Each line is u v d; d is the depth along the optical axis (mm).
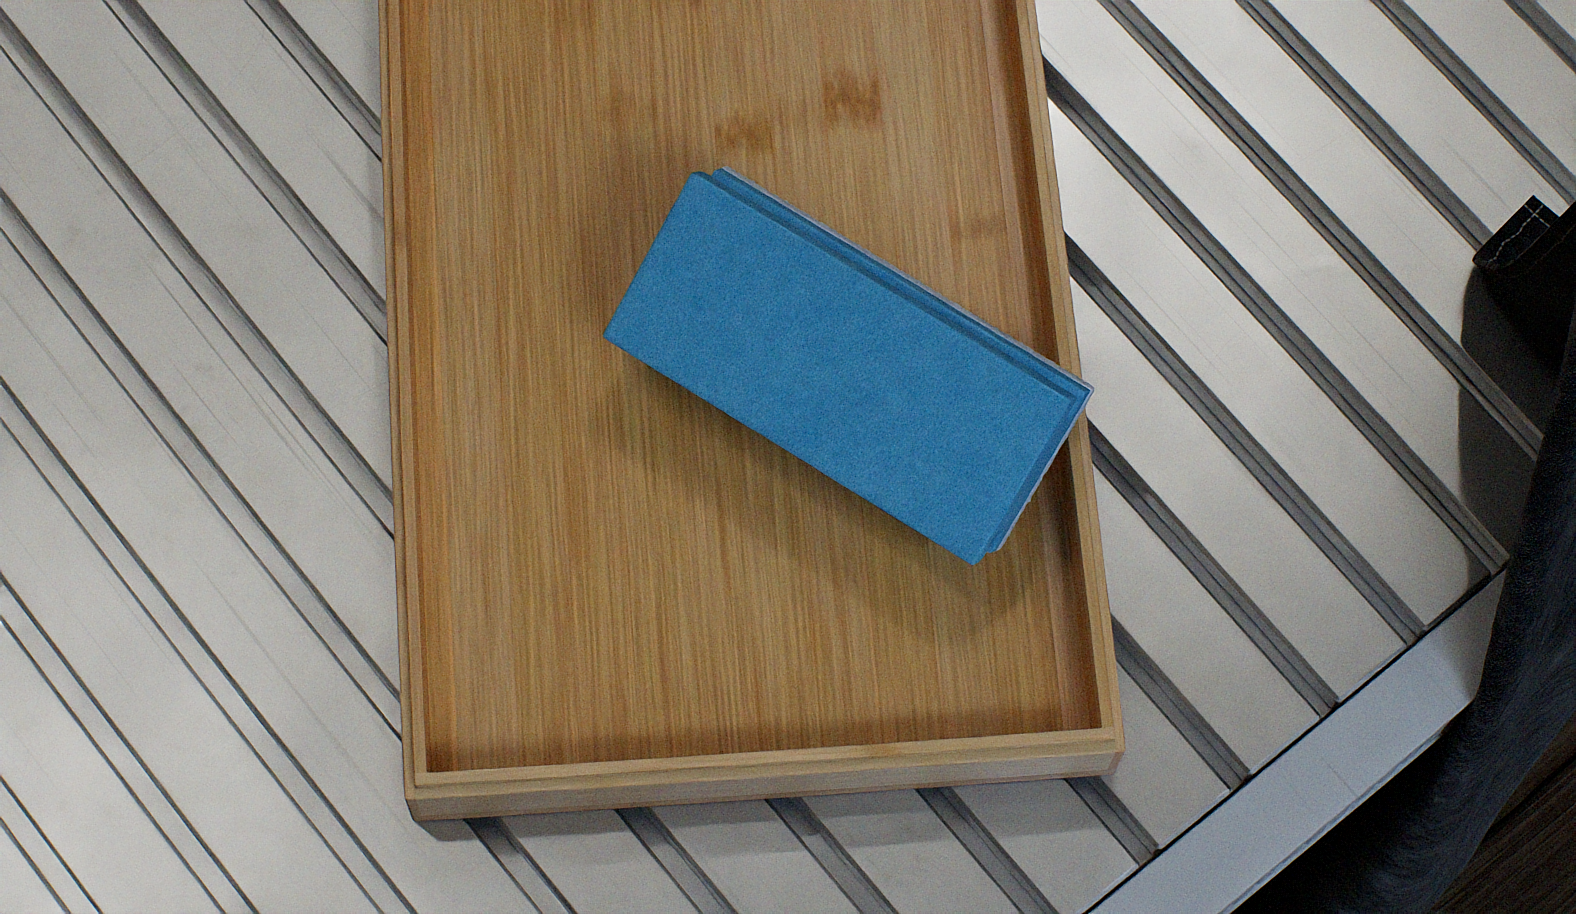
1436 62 1252
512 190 1194
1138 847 1131
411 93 1207
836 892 1109
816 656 1131
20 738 1118
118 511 1151
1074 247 1204
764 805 1120
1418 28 1249
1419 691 1147
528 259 1184
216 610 1138
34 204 1194
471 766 1112
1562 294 1119
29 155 1202
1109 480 1170
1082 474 1131
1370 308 1198
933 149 1206
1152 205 1212
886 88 1215
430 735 1116
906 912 1107
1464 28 1244
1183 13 1242
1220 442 1176
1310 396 1184
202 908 1099
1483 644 1154
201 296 1196
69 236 1190
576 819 1115
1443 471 1175
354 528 1152
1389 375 1188
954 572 1145
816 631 1135
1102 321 1192
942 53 1222
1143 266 1201
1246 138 1232
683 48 1218
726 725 1121
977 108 1213
